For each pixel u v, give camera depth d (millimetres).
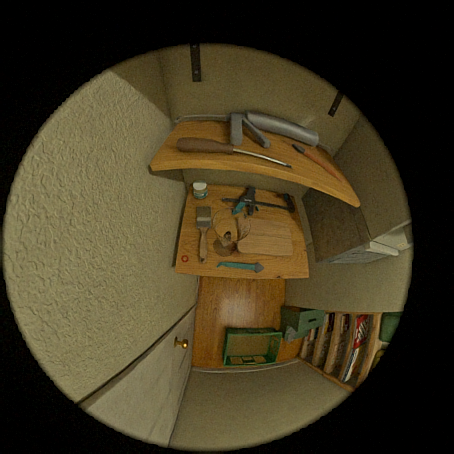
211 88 156
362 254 246
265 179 469
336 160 234
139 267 242
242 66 81
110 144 105
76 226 91
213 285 1477
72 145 52
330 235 333
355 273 463
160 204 321
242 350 1202
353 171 177
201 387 752
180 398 504
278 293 1412
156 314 323
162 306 374
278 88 117
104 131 84
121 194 163
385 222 101
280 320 1298
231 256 436
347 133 130
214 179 513
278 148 202
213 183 538
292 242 447
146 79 80
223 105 206
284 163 173
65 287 74
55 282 62
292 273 409
